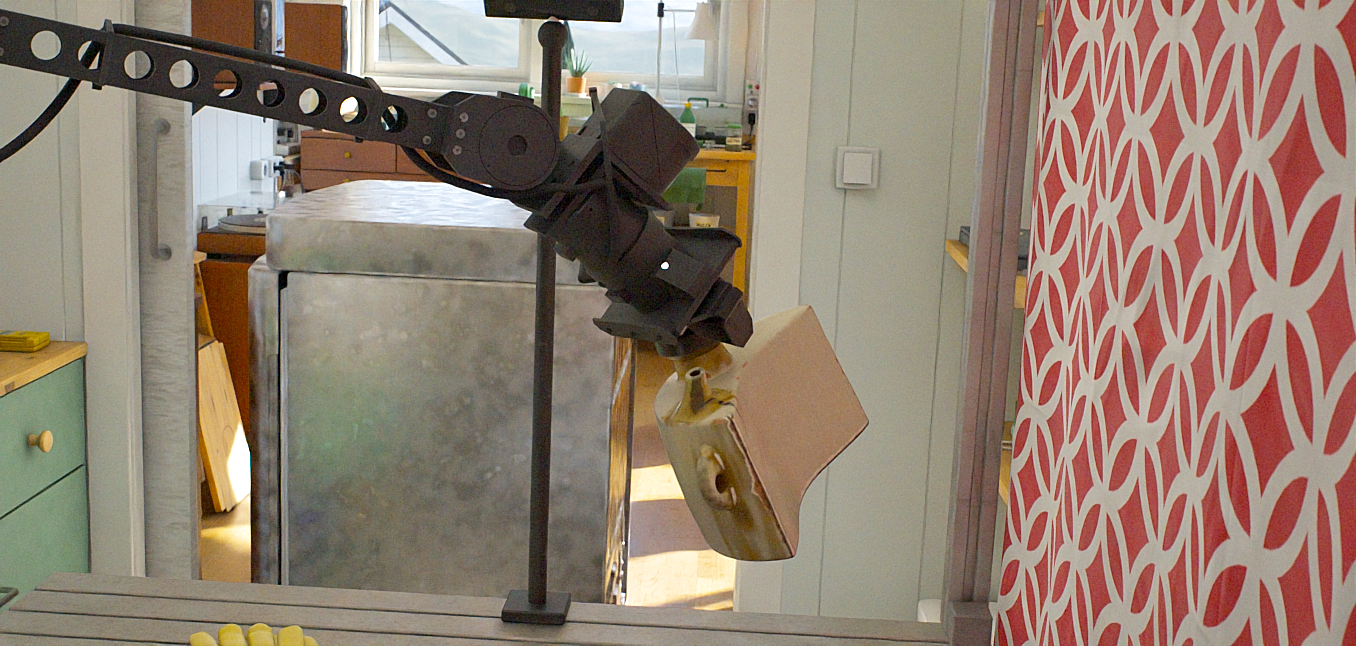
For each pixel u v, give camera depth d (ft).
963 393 4.861
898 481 8.289
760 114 7.961
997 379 4.844
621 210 3.644
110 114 8.056
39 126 3.175
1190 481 3.022
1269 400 2.550
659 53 22.113
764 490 3.598
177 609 4.931
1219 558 2.736
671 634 4.913
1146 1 3.478
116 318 8.251
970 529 4.964
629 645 4.821
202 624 4.820
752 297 8.132
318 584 9.225
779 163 7.979
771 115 7.937
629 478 11.574
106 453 8.389
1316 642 2.263
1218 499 2.758
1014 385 8.173
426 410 9.012
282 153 21.405
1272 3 2.614
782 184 7.998
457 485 9.088
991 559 4.949
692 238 3.852
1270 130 2.581
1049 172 4.438
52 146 8.127
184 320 8.412
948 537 5.030
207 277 14.740
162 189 8.287
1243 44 2.831
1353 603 2.114
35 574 7.792
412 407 9.012
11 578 7.526
